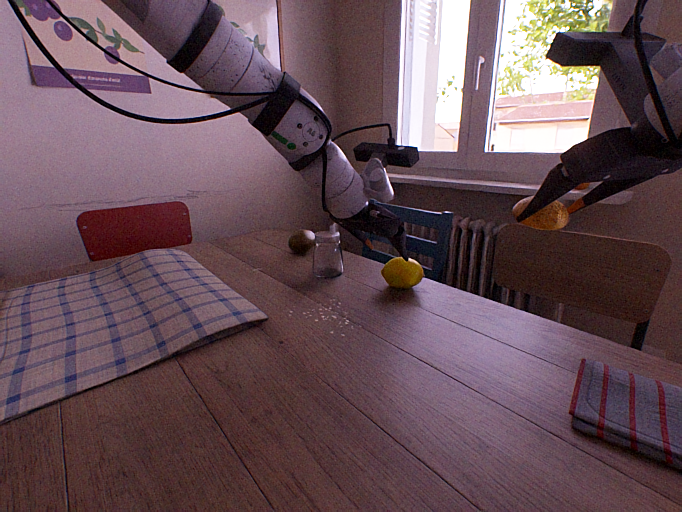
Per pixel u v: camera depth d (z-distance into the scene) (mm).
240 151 1902
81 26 1362
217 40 319
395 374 491
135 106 1537
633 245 828
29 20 1265
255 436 388
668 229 1154
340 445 376
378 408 428
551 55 365
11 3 270
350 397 447
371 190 524
